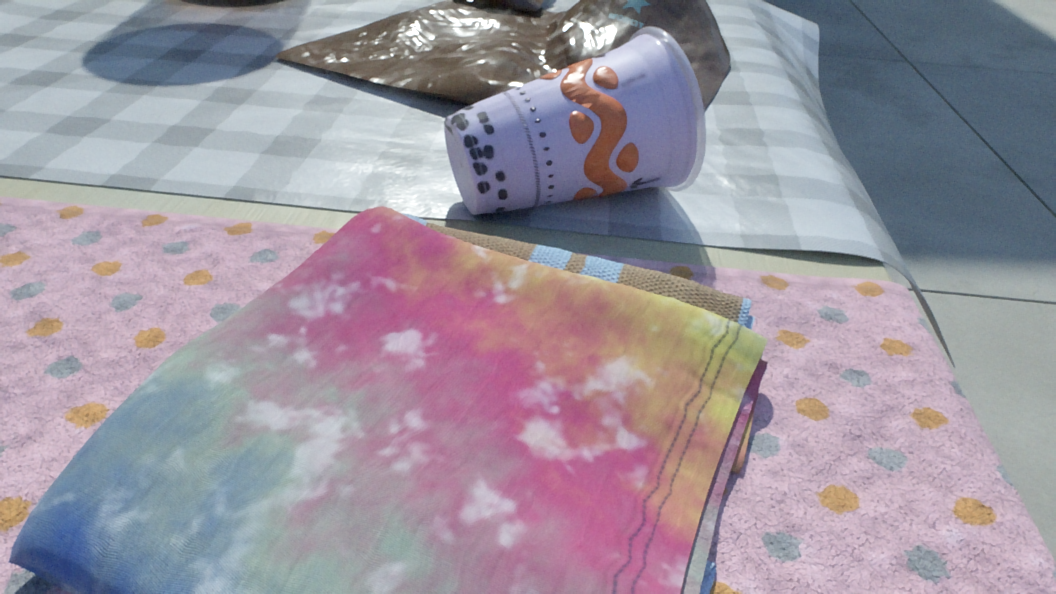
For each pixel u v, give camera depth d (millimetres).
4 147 455
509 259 325
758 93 585
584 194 410
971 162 2343
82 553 208
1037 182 2248
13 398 282
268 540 212
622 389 278
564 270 346
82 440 267
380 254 320
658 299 310
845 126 2528
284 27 671
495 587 203
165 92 537
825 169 483
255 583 202
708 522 245
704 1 652
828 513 259
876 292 368
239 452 232
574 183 398
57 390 287
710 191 455
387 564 207
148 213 395
